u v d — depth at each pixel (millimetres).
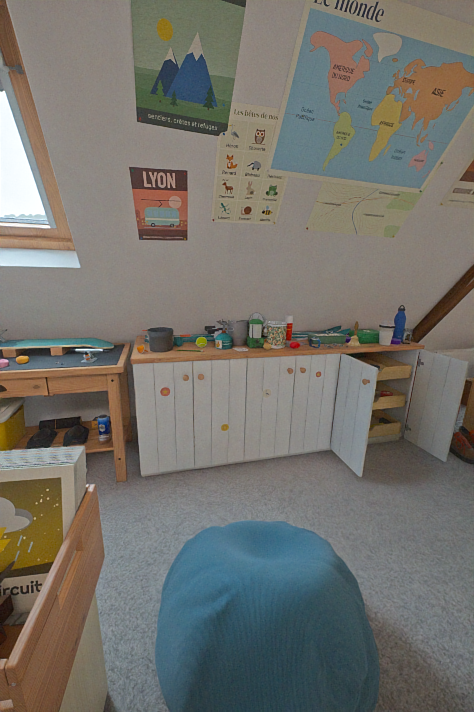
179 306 1994
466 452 2044
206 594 695
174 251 1661
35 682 443
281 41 1073
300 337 2154
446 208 1780
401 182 1587
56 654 512
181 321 2111
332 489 1750
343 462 2005
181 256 1694
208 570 749
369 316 2491
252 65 1109
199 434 1784
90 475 1815
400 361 2207
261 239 1706
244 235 1665
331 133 1336
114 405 1638
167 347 1705
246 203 1520
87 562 667
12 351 1647
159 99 1132
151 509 1569
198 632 661
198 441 1794
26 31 943
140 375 1600
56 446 1750
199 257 1722
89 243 1531
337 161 1438
